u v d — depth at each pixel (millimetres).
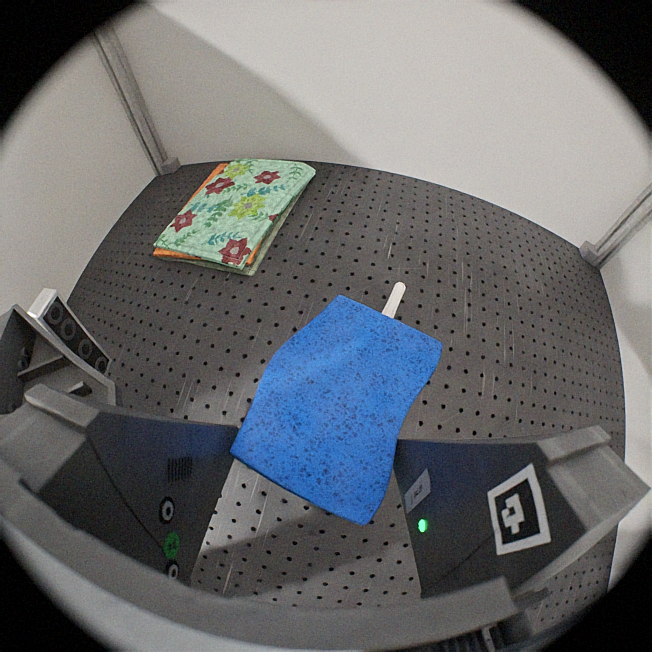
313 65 280
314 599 198
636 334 250
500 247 392
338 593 201
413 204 432
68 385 66
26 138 154
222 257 354
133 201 508
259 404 109
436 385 304
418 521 70
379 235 400
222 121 419
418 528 68
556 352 309
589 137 190
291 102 365
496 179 388
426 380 121
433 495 65
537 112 215
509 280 363
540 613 135
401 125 365
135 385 313
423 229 405
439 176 443
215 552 224
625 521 154
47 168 222
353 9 166
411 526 74
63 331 115
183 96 343
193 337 340
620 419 243
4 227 182
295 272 375
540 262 381
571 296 350
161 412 299
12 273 224
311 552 229
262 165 453
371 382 119
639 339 241
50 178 239
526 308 342
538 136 254
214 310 356
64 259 354
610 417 250
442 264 375
